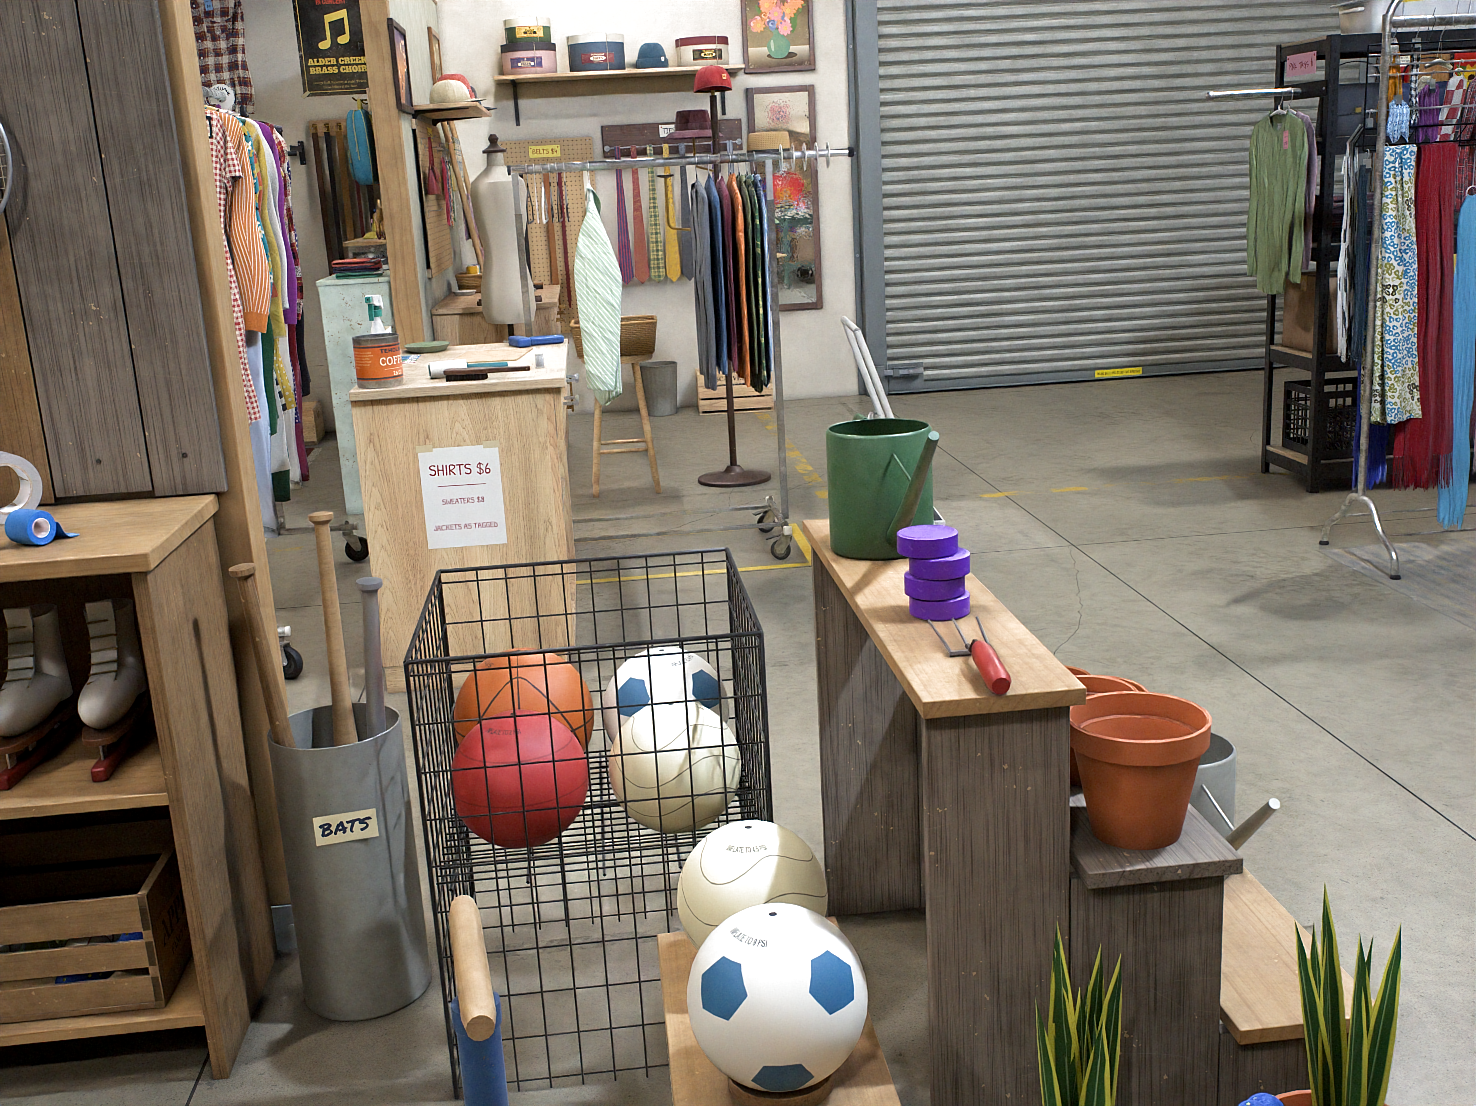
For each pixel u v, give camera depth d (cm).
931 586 199.9
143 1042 249.2
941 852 179.9
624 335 642.9
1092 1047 172.2
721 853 198.9
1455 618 429.8
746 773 263.1
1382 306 471.9
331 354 634.5
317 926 247.9
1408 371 478.1
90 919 231.7
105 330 245.1
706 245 503.0
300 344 532.0
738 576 244.7
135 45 234.9
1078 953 185.5
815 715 381.5
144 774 232.5
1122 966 186.6
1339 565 490.3
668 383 871.8
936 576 199.3
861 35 852.6
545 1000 255.2
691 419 857.5
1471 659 395.9
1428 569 479.9
